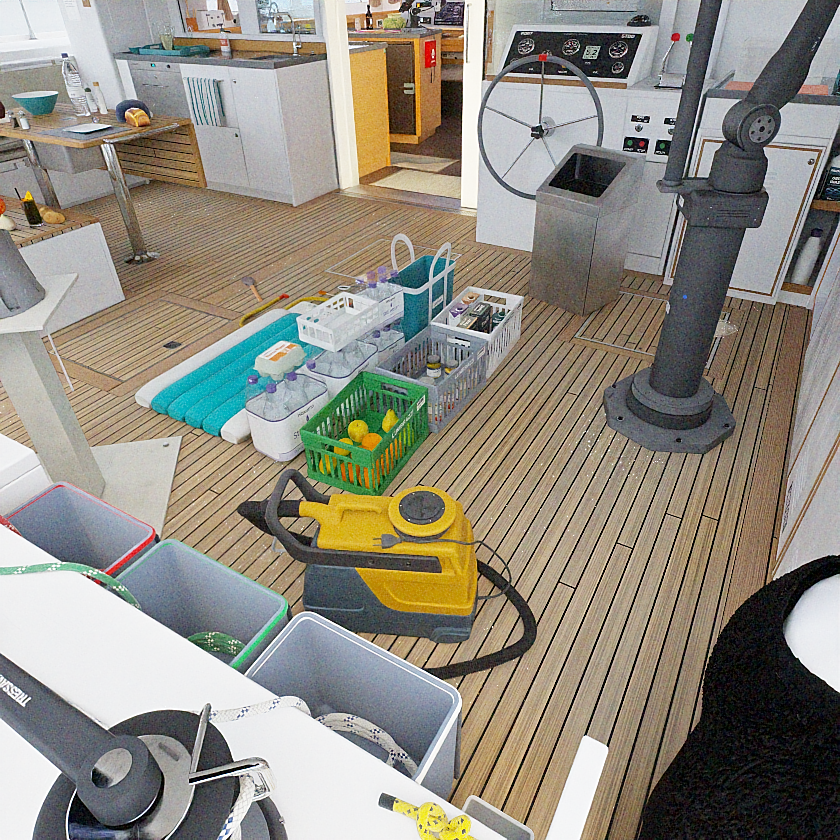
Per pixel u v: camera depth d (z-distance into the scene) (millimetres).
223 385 2388
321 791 540
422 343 2493
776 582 819
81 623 685
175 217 4336
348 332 2233
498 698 1432
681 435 2145
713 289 1920
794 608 749
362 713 796
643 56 3091
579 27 3252
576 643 1544
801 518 1457
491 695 1438
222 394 2334
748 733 681
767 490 1981
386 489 2017
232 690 617
